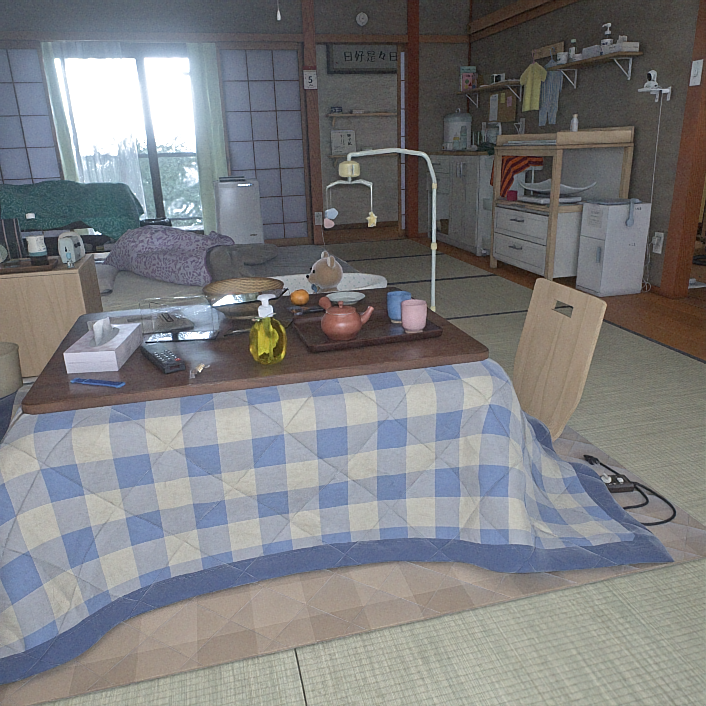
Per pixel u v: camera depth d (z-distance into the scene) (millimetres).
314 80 5361
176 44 5864
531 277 4176
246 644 1156
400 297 1645
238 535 1370
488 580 1303
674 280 3472
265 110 5401
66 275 2397
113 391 1284
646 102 3549
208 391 1316
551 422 1907
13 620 1118
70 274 2400
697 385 2298
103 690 1077
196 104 5879
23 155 5047
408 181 5870
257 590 1296
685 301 3441
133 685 1085
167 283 3946
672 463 1759
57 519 1206
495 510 1330
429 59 5578
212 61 5752
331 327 1526
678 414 2066
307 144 5583
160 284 3921
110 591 1249
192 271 3681
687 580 1296
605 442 1893
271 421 1292
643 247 3572
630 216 3466
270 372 1363
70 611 1172
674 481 1668
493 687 1058
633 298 3553
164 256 3849
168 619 1224
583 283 3747
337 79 6330
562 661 1106
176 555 1330
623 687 1050
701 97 3152
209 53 5740
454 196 5284
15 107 4928
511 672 1087
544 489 1554
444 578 1314
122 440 1224
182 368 1391
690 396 2204
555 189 3621
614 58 3578
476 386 1398
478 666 1101
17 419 1276
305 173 5628
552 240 3722
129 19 4903
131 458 1236
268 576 1320
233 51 5191
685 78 3254
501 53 5094
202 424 1259
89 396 1261
